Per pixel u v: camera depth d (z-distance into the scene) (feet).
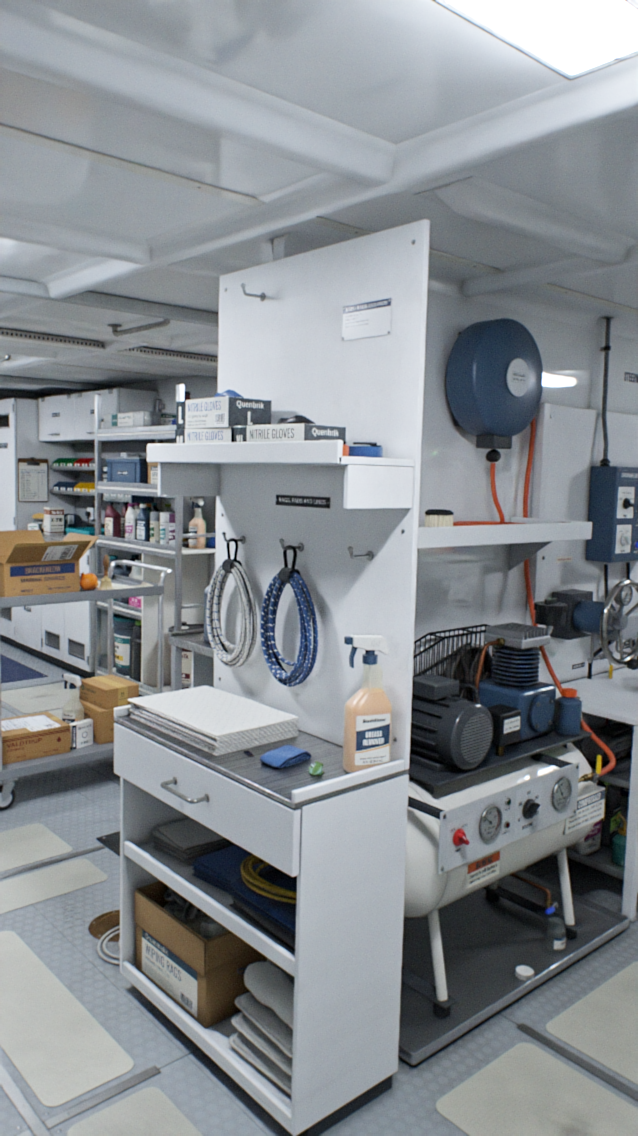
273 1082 5.993
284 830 5.378
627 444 10.478
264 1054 6.126
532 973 7.545
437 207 6.050
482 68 3.985
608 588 10.500
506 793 6.905
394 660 5.965
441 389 8.230
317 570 6.543
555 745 7.855
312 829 5.405
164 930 6.890
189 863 6.943
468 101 4.337
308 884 5.427
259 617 7.133
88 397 18.389
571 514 9.805
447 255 7.290
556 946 7.958
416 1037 6.717
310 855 5.415
